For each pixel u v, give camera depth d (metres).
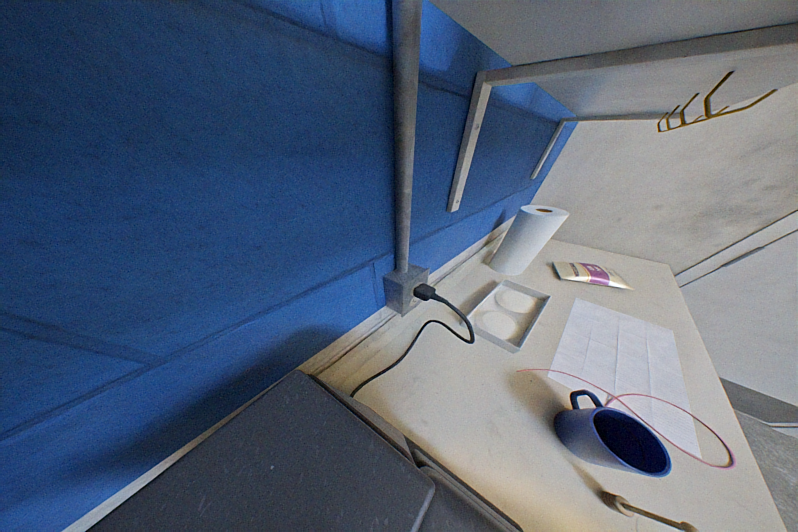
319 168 0.137
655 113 0.416
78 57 0.063
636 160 0.671
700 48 0.126
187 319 0.130
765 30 0.113
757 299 0.718
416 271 0.300
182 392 0.158
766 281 0.679
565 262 0.717
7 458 0.105
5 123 0.061
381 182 0.186
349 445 0.083
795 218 0.568
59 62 0.062
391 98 0.147
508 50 0.147
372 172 0.172
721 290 0.758
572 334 0.480
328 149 0.134
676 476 0.277
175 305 0.121
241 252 0.131
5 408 0.094
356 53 0.116
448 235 0.393
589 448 0.260
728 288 0.743
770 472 0.837
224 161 0.101
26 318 0.084
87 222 0.082
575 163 0.763
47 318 0.088
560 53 0.150
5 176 0.065
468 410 0.340
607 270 0.654
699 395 0.368
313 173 0.136
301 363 0.263
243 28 0.082
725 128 0.544
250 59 0.088
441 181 0.261
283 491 0.072
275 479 0.074
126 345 0.114
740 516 0.248
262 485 0.073
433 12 0.134
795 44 0.112
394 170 0.189
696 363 0.422
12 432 0.100
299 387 0.102
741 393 0.949
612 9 0.101
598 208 0.810
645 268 0.746
